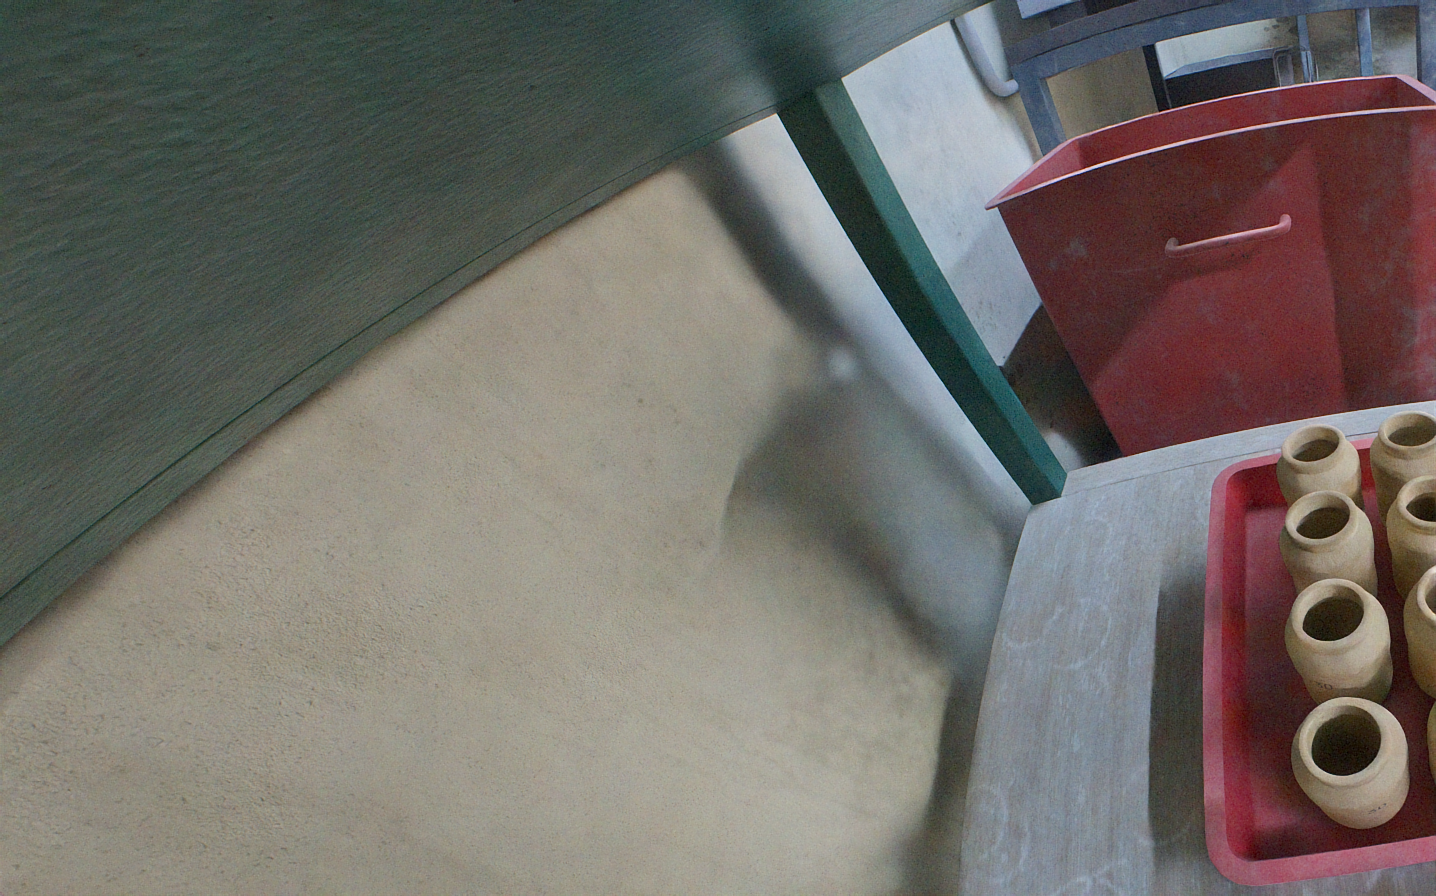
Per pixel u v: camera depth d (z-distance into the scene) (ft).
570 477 0.342
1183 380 2.032
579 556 0.371
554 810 0.297
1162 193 1.385
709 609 0.656
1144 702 1.375
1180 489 1.747
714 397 0.633
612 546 0.435
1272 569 1.548
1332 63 5.050
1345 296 1.853
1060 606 1.542
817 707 0.932
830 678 0.984
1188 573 1.571
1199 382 2.057
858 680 1.076
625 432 0.439
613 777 0.412
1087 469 1.842
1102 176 1.282
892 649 1.214
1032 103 1.629
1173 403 2.116
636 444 0.466
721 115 0.314
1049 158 1.529
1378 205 1.565
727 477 0.693
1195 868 1.169
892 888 1.050
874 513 1.170
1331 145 1.362
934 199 1.274
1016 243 1.377
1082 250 1.473
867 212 0.799
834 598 1.018
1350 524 1.176
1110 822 1.222
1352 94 1.806
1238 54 4.372
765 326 0.737
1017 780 1.276
